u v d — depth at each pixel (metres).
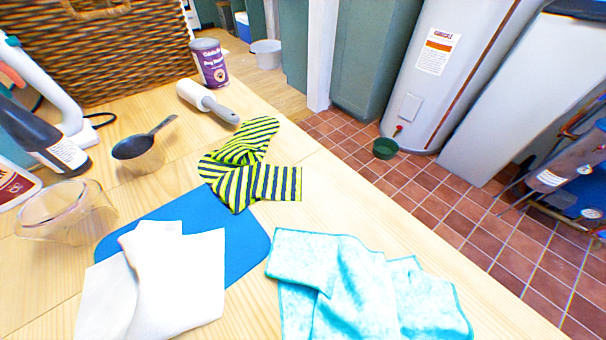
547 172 1.059
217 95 0.571
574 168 0.975
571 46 0.878
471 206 1.370
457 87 1.256
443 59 1.186
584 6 0.855
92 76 0.502
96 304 0.253
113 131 0.476
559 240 1.215
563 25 0.868
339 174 0.383
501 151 1.247
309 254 0.287
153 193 0.362
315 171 0.389
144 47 0.532
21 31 0.399
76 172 0.383
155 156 0.382
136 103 0.552
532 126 1.089
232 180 0.360
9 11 0.378
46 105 0.552
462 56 1.137
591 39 0.833
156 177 0.385
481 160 1.356
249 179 0.369
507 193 1.430
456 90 1.270
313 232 0.309
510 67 1.048
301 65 2.104
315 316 0.231
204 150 0.430
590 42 0.838
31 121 0.318
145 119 0.504
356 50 1.583
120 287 0.263
